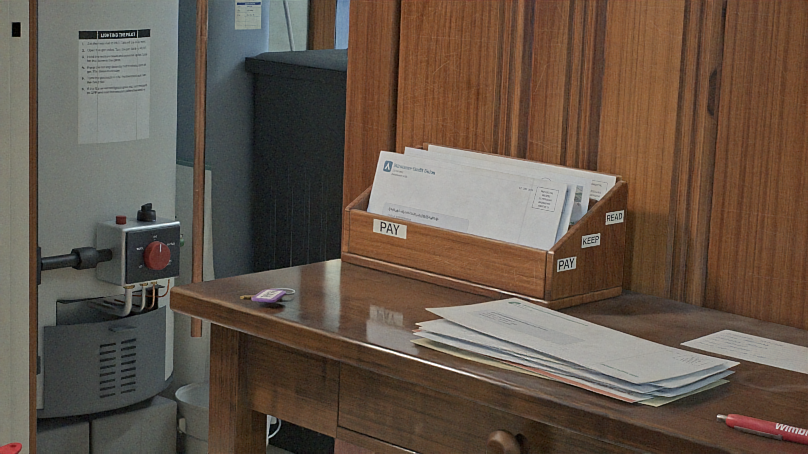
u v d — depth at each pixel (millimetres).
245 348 1594
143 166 3017
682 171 1617
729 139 1577
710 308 1612
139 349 3064
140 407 3196
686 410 1270
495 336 1394
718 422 1244
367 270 1705
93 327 2982
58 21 2860
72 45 2876
